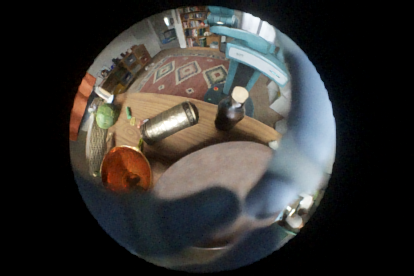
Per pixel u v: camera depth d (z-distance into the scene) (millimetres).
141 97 194
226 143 90
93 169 96
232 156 103
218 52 1189
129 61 711
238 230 92
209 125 167
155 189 87
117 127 189
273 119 904
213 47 1111
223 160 109
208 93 737
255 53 128
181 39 997
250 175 121
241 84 501
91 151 96
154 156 166
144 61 1119
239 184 132
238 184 132
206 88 1019
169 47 1440
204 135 165
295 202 66
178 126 132
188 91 1029
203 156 90
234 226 104
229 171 125
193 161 90
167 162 162
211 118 169
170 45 1486
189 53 1224
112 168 79
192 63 1136
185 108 123
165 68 1172
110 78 529
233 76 467
